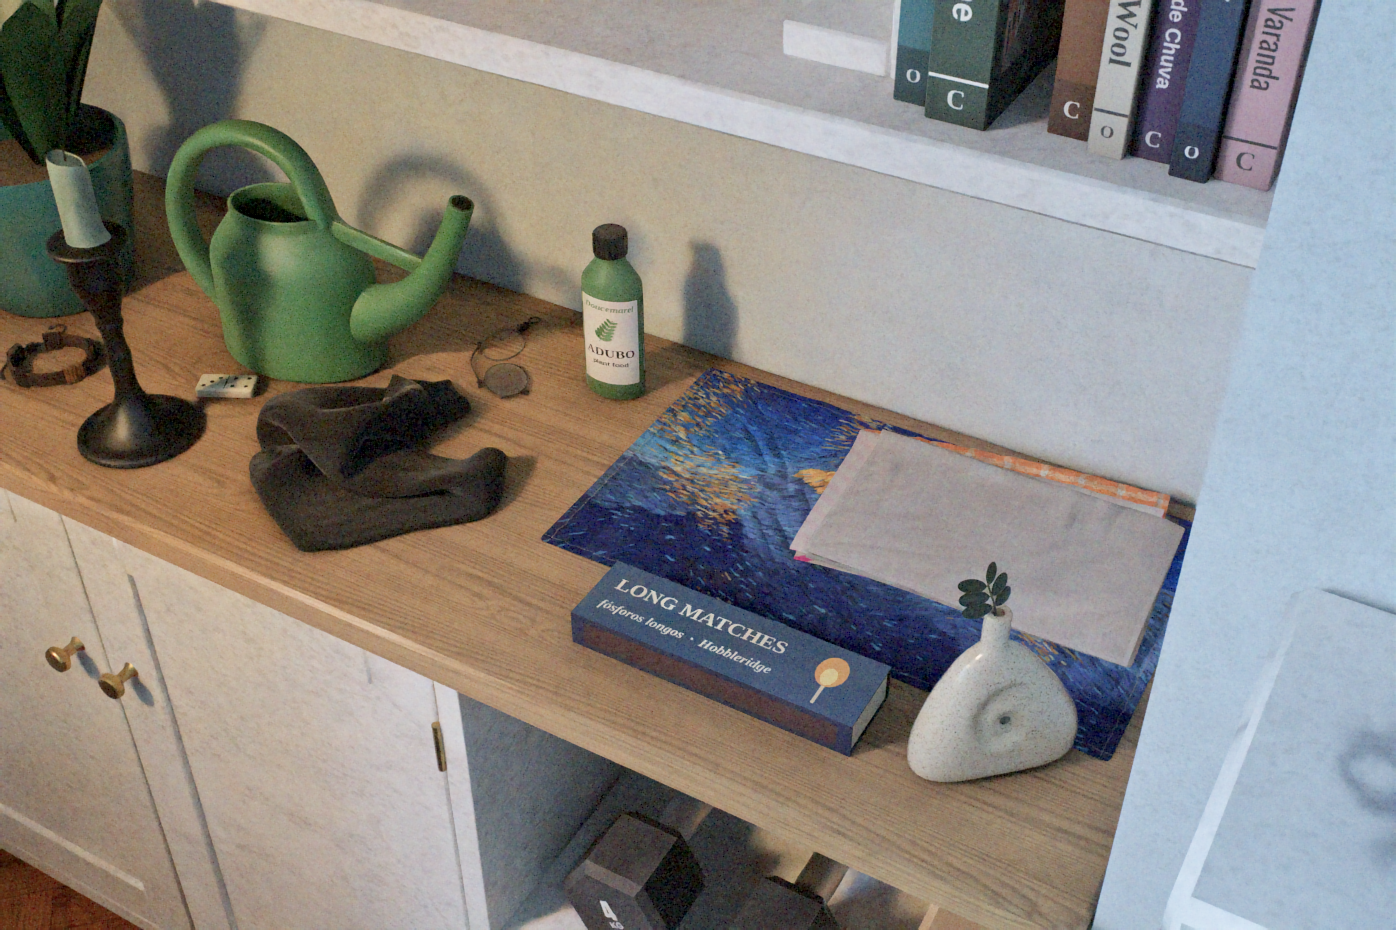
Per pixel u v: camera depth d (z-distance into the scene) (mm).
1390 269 614
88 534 1267
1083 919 907
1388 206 602
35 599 1396
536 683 1052
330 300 1275
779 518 1187
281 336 1294
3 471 1238
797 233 1254
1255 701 653
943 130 859
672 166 1281
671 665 1042
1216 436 694
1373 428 654
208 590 1219
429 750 1183
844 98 890
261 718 1304
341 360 1309
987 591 1106
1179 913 572
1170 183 812
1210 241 799
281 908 1491
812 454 1249
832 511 1172
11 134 1364
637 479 1223
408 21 988
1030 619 1091
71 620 1367
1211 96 784
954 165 849
